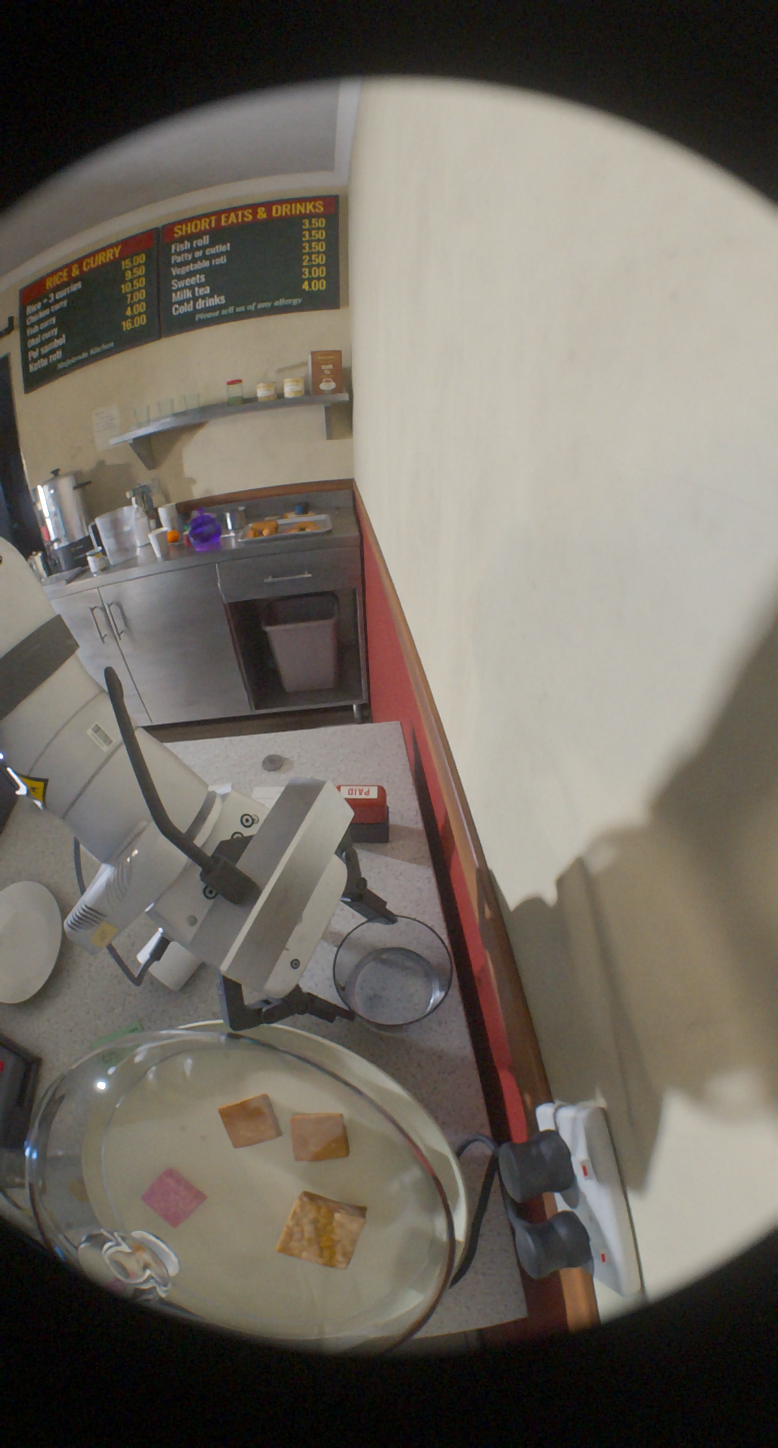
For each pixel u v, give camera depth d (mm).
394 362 396
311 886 156
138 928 338
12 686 127
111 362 1004
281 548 1287
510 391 146
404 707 657
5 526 1865
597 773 132
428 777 490
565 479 124
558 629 151
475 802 294
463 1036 276
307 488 1582
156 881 130
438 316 209
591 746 135
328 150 420
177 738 1854
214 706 1669
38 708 139
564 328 93
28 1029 220
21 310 614
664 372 63
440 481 289
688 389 58
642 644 102
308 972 322
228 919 132
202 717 1697
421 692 437
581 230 57
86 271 631
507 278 110
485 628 237
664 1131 65
